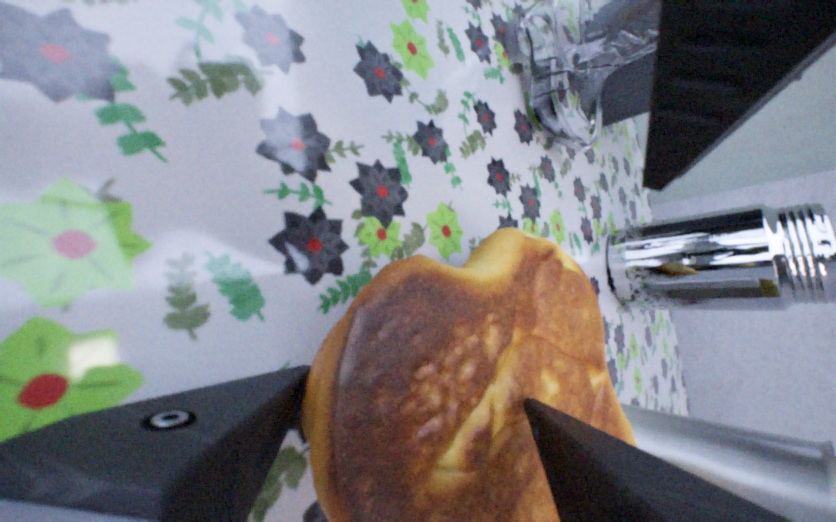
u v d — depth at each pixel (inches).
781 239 8.56
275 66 4.36
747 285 8.97
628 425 5.07
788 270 8.44
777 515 1.99
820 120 18.11
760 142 19.93
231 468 2.14
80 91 3.03
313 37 4.83
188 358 3.29
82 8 3.13
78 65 3.05
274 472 3.66
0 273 2.57
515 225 7.94
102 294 2.94
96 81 3.12
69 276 2.82
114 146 3.14
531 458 3.77
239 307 3.66
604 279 11.47
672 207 20.43
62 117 2.93
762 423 17.69
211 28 3.89
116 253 3.04
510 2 9.56
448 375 3.50
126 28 3.33
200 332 3.39
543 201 9.14
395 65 5.92
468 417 3.55
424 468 3.08
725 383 18.80
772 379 17.34
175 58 3.59
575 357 4.83
